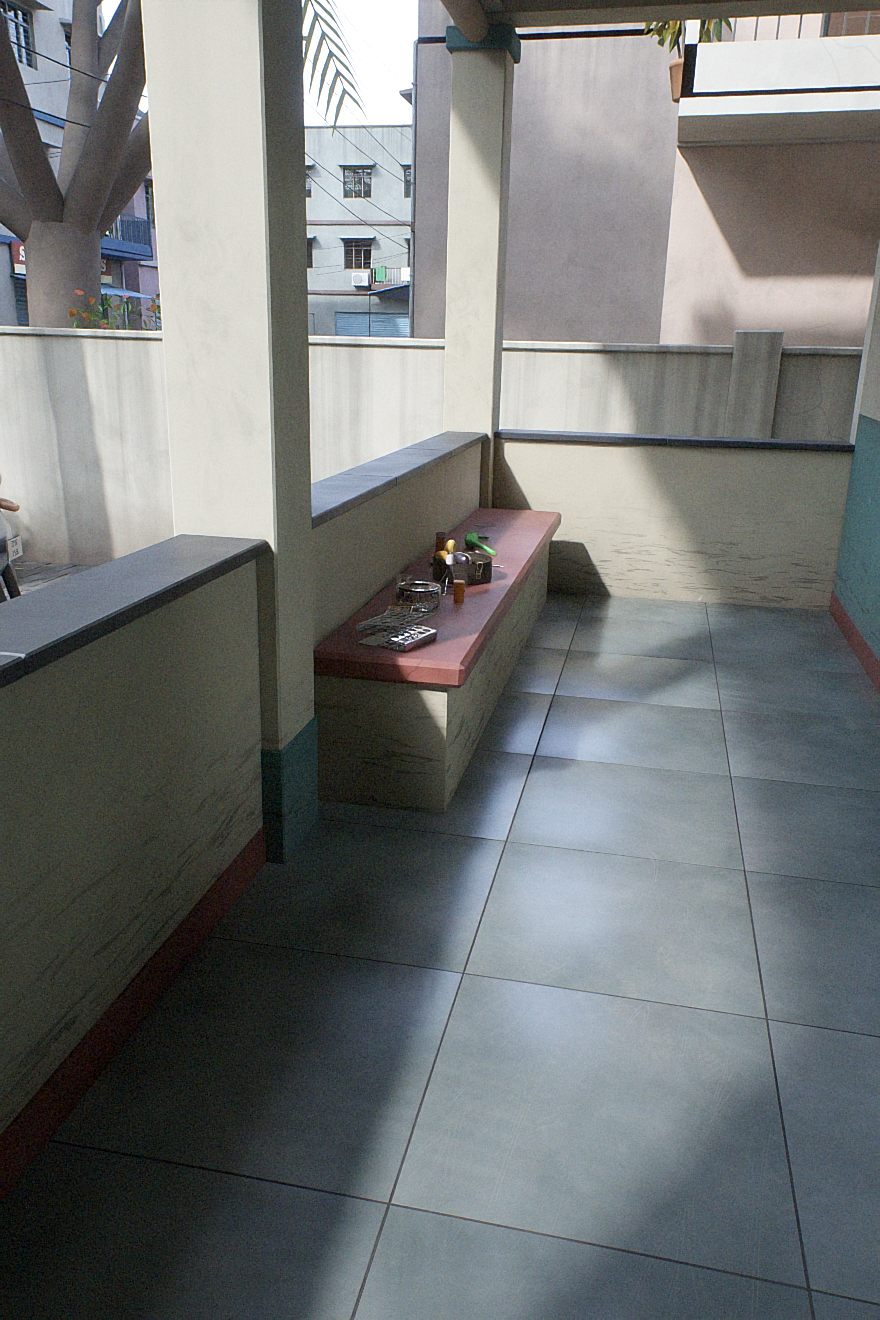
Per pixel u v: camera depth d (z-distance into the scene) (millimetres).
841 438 6414
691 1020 1994
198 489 2312
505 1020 1979
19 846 1523
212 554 2136
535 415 6762
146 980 1958
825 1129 1732
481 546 4055
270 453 2252
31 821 1547
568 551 5307
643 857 2618
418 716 2756
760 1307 1415
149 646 1865
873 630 4124
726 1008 2034
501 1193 1584
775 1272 1468
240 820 2373
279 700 2424
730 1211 1565
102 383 7335
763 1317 1401
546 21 4715
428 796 2818
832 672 4149
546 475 5221
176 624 1964
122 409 7359
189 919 2127
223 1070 1830
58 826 1621
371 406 6974
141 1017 1951
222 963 2137
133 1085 1791
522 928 2288
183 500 2327
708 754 3287
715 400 6504
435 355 6788
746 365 6353
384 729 2788
